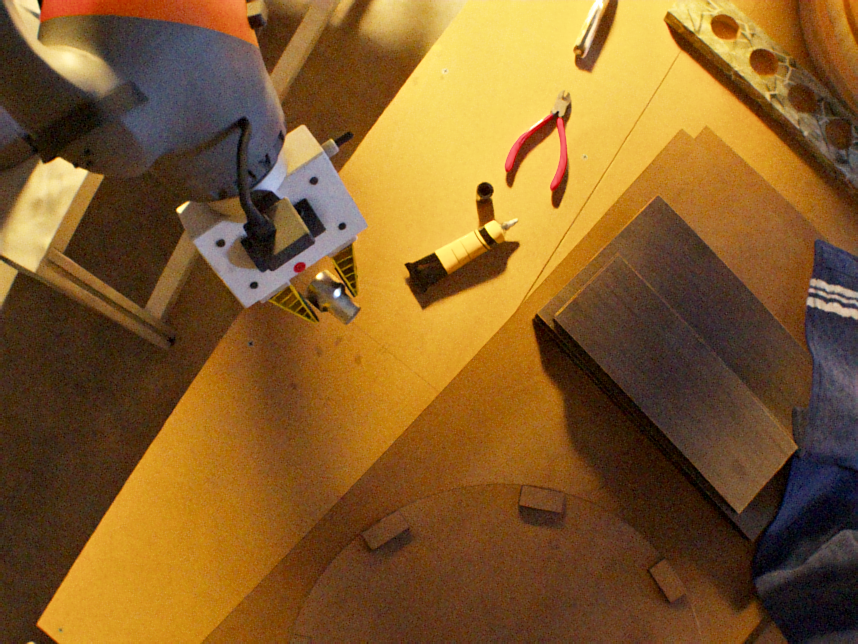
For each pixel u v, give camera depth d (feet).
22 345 5.615
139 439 5.512
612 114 3.417
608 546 3.023
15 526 5.394
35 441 5.499
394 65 5.981
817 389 3.004
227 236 2.150
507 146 3.388
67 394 5.559
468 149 3.385
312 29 5.540
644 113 3.420
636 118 3.416
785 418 3.028
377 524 3.009
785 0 3.532
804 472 2.963
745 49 3.393
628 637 2.963
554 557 3.016
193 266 5.368
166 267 5.251
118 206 5.791
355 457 3.174
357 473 3.163
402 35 6.024
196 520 3.126
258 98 1.891
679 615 2.977
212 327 5.647
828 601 3.042
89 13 1.575
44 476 5.458
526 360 3.161
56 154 1.731
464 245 3.243
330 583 2.996
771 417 2.980
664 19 3.492
